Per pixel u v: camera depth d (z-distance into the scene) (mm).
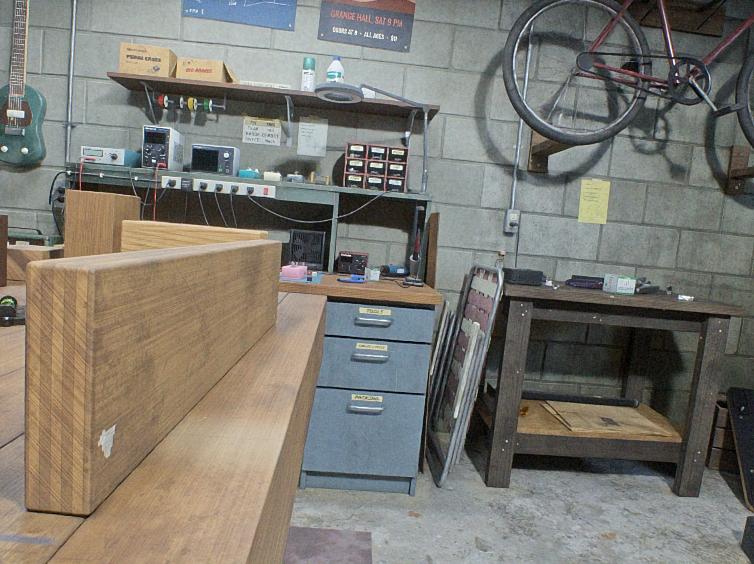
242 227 2286
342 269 2130
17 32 2073
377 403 1747
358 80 2240
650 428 2022
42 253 453
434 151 2292
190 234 404
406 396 1749
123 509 124
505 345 1869
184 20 2175
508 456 1918
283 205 2284
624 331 2431
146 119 2213
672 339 2448
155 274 146
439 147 2291
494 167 2314
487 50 2254
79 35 2159
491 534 1617
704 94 1895
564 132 1953
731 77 2321
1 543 107
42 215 2235
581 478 2073
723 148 2361
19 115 2101
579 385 2455
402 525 1625
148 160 2006
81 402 116
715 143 2351
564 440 1963
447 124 2281
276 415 196
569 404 2247
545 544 1586
